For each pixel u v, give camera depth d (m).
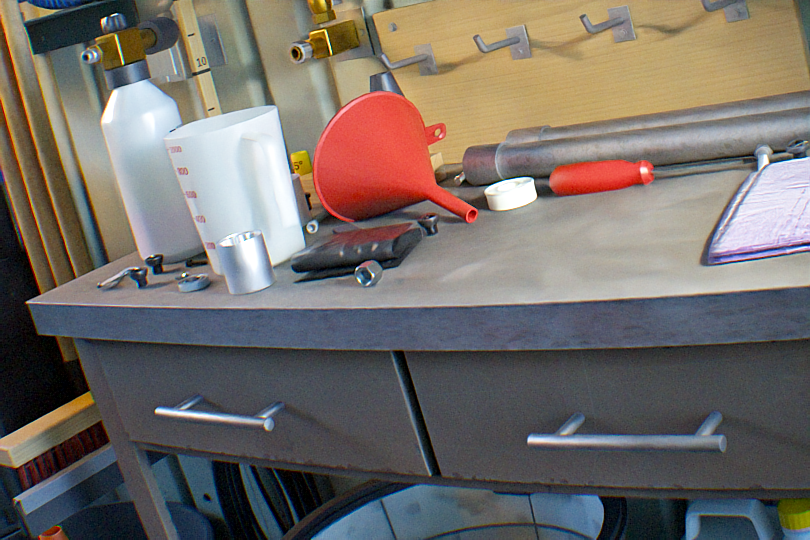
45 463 1.375
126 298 1.059
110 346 1.098
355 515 1.345
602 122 1.179
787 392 0.734
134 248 1.712
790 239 0.753
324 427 0.960
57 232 1.421
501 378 0.851
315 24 1.452
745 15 1.134
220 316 0.966
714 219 0.878
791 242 0.752
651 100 1.205
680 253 0.818
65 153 1.760
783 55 1.123
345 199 1.132
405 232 1.025
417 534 1.376
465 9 1.298
